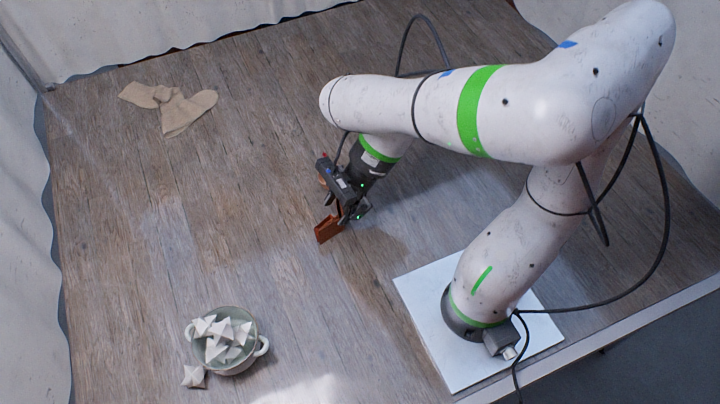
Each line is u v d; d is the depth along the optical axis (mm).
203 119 1422
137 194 1278
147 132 1396
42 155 1318
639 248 1177
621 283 1128
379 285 1130
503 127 583
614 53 565
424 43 1598
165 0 1448
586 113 530
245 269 1156
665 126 1311
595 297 1109
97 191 1284
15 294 946
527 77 568
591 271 1145
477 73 635
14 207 1080
